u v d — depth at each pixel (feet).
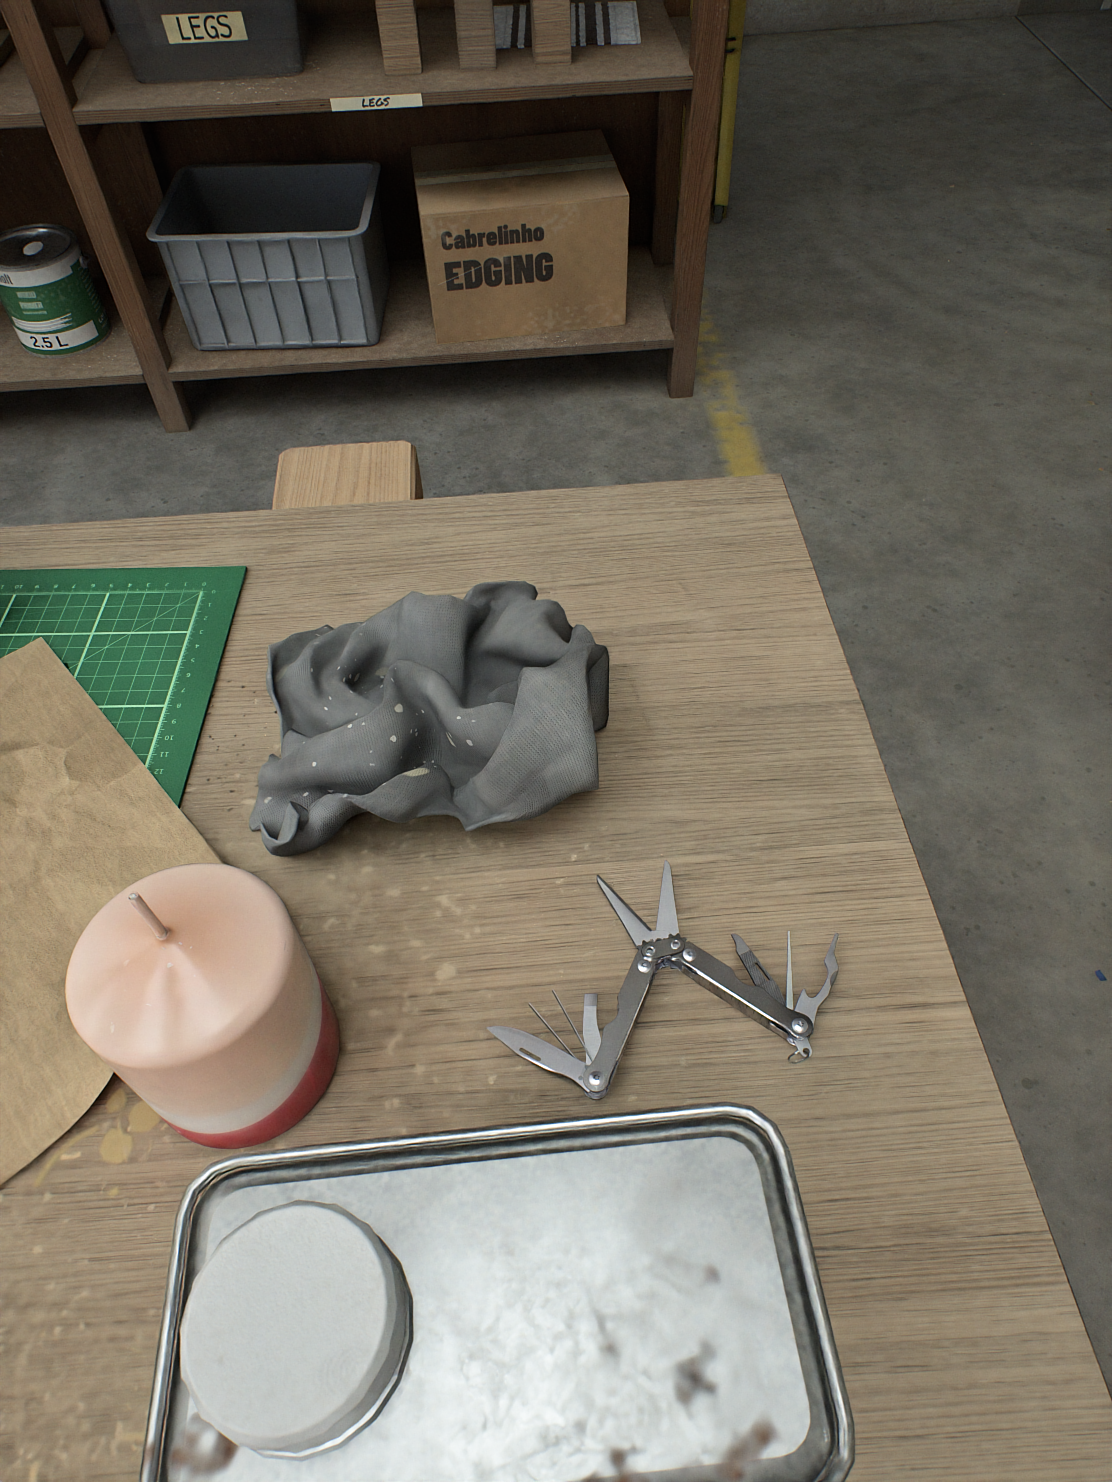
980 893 3.987
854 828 1.433
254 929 1.032
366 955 1.332
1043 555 5.182
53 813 1.473
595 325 5.907
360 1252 0.541
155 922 0.978
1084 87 8.789
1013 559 5.170
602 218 5.439
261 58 5.078
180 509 5.621
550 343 5.833
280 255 5.439
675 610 1.716
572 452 5.843
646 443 5.875
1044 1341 1.043
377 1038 1.261
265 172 5.891
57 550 1.858
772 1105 1.196
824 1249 1.100
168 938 0.996
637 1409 0.542
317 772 1.383
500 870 1.407
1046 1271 1.082
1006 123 8.404
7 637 1.706
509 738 1.309
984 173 7.862
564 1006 1.278
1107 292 6.730
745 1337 0.561
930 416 5.950
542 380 6.310
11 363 5.851
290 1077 1.109
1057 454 5.690
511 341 5.859
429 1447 0.534
